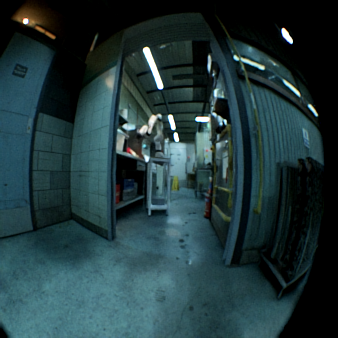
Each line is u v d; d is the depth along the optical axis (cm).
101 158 108.9
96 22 102.4
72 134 136.0
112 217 113.9
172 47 201.2
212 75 82.0
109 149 104.2
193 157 607.6
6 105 30.0
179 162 679.1
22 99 49.8
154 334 27.1
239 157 57.5
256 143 49.6
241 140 56.0
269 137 41.4
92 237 106.9
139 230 136.4
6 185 44.0
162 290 53.3
